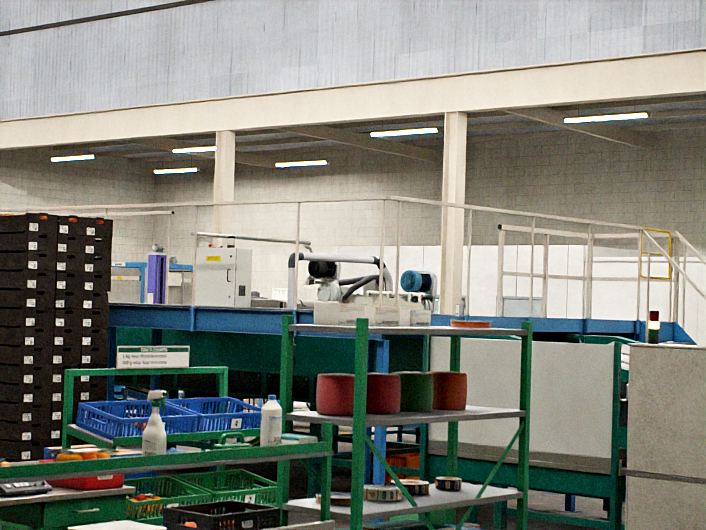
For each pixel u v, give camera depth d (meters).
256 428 9.103
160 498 8.497
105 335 12.734
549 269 23.654
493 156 29.703
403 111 23.309
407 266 25.622
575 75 21.189
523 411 7.071
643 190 27.371
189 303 35.552
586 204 28.186
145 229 36.374
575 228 28.327
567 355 9.045
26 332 12.088
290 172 33.486
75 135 28.870
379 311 6.639
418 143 29.964
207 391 13.933
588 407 8.929
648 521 8.619
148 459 5.258
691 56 19.961
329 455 6.010
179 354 9.184
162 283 28.724
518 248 24.075
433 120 26.683
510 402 9.313
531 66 21.570
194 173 35.642
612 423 8.776
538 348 9.190
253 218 34.217
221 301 13.523
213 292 13.599
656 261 22.419
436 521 10.116
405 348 12.345
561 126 24.943
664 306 22.298
